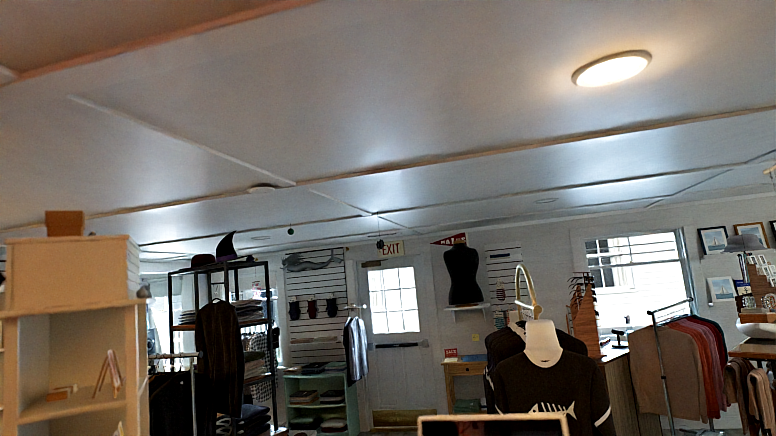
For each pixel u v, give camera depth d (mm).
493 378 2197
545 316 4807
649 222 4618
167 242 3692
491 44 972
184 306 5992
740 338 4323
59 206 2092
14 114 1087
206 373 2957
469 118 1429
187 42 823
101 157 1462
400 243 5242
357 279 5428
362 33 880
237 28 794
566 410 2113
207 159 1547
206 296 5904
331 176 2021
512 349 2298
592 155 2104
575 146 1842
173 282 6055
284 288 5633
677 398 3307
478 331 4974
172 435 2450
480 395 4900
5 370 948
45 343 1210
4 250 3327
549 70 1131
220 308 2861
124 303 1033
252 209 2642
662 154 2228
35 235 2812
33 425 1093
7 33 773
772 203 4366
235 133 1361
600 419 2039
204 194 2134
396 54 975
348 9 770
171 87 1027
